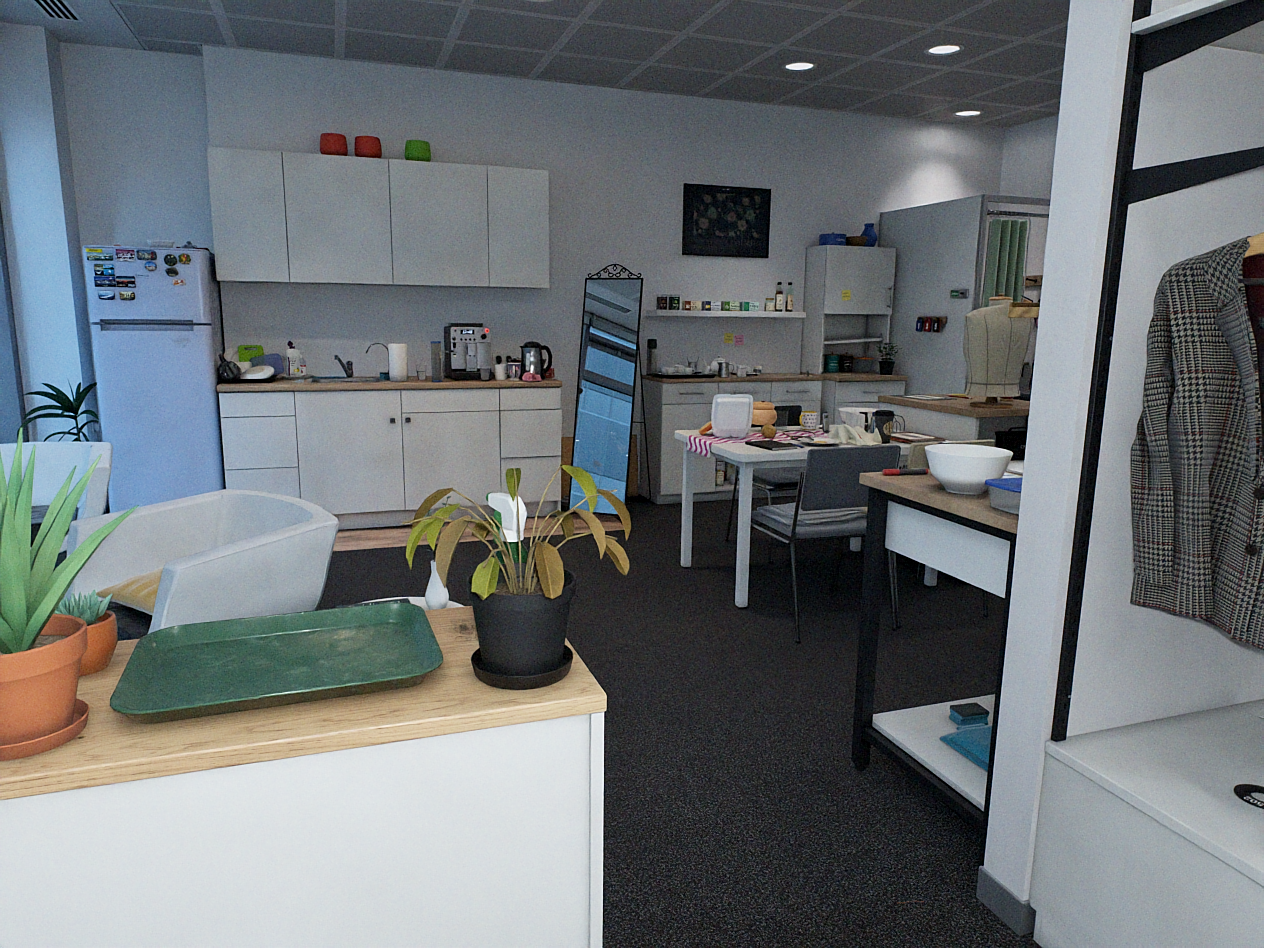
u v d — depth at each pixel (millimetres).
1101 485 1708
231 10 4391
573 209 5854
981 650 3455
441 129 5482
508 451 5377
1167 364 1564
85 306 5187
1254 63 1642
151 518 2805
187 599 2282
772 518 3743
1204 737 1804
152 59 5101
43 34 4682
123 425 4746
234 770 981
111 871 956
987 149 6868
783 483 4562
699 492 6072
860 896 1977
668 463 5951
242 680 1133
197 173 5284
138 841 960
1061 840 1758
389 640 1277
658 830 2220
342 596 4012
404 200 5196
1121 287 1633
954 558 2132
